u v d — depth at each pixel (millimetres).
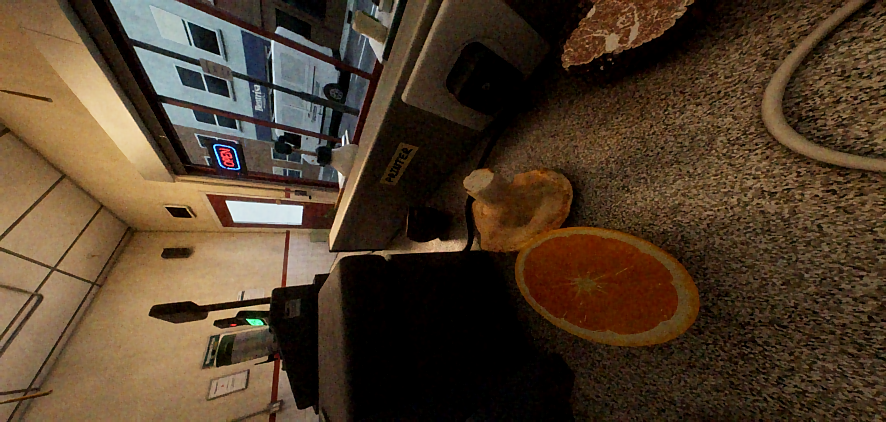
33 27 1158
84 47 1264
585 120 145
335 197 3337
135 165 1985
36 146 1786
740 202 92
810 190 80
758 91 90
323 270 3795
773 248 86
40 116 1616
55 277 2024
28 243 1803
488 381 56
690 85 106
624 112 127
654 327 89
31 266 1834
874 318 70
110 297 2483
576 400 141
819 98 79
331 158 350
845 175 75
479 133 217
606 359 129
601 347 131
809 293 79
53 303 2019
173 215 2826
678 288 83
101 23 1263
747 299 90
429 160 236
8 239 1676
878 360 69
